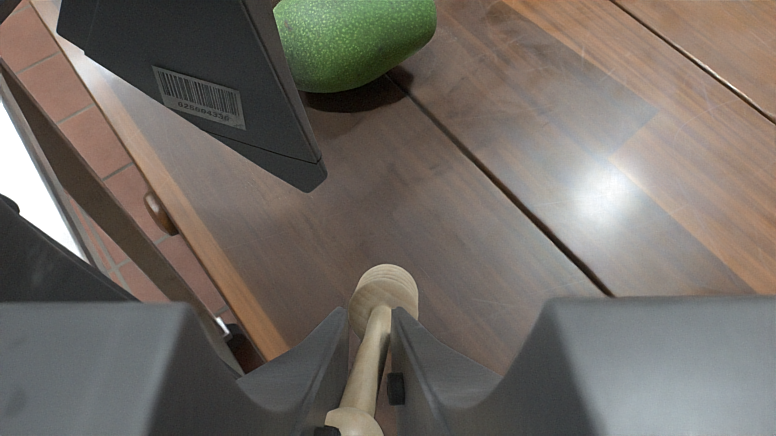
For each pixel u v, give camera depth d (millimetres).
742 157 299
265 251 281
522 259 276
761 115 311
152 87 156
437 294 268
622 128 309
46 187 312
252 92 145
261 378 84
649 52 333
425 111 320
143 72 152
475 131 310
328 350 102
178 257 1143
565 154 302
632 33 340
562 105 317
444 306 266
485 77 327
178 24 134
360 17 278
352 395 106
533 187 293
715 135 306
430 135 310
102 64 154
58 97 1340
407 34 292
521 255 277
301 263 277
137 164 307
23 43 1422
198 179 301
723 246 276
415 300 172
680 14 347
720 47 334
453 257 277
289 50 283
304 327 263
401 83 328
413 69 331
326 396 92
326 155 306
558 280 270
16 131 330
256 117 153
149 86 156
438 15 350
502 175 297
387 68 303
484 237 281
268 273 275
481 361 254
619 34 340
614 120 311
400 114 317
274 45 136
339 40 278
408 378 99
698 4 350
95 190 568
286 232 285
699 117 311
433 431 72
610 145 304
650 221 283
